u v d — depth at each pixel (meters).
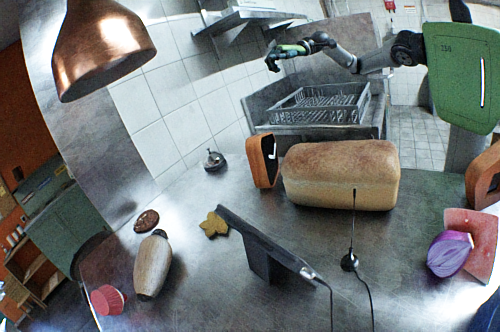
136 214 0.614
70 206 1.629
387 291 0.214
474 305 0.110
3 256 1.012
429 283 0.187
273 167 0.553
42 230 1.337
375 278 0.240
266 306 0.265
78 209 1.705
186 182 0.696
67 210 1.599
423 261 0.221
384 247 0.277
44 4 0.234
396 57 0.500
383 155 0.292
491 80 0.207
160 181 0.799
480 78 0.237
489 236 0.134
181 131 0.853
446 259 0.178
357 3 2.363
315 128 0.939
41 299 1.223
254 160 0.482
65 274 1.495
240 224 0.286
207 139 0.967
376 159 0.294
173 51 0.760
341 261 0.281
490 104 0.237
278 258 0.220
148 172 0.644
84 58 0.169
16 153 1.303
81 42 0.159
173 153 0.835
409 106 2.821
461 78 0.296
